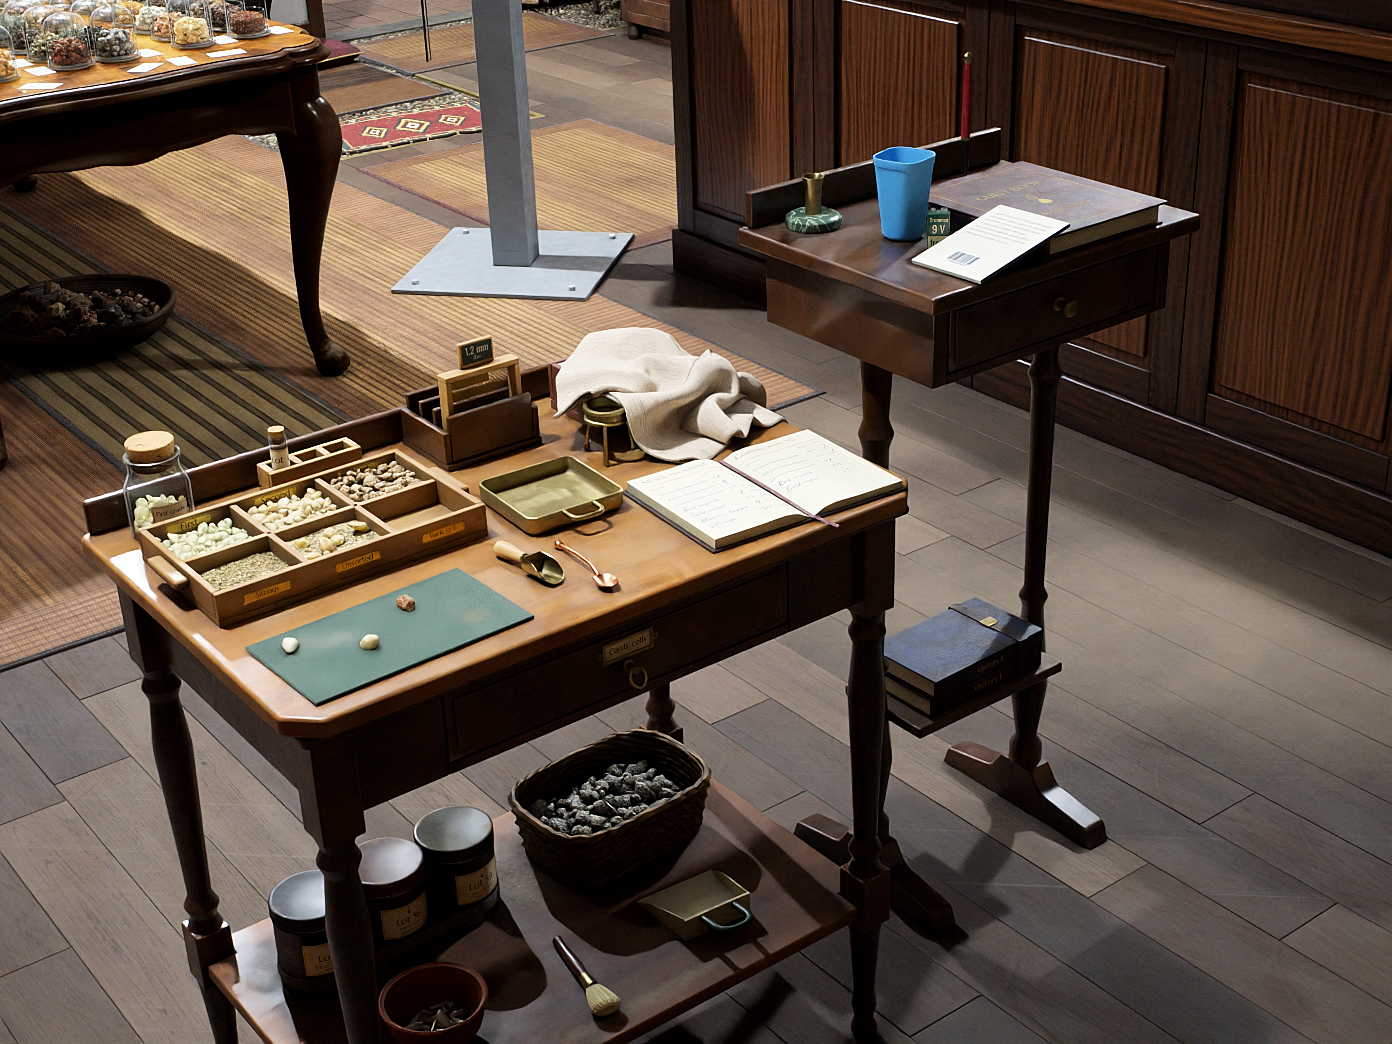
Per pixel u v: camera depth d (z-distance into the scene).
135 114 3.903
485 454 2.148
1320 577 3.421
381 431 2.188
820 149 4.441
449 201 5.650
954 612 2.678
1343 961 2.492
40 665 3.297
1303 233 3.438
